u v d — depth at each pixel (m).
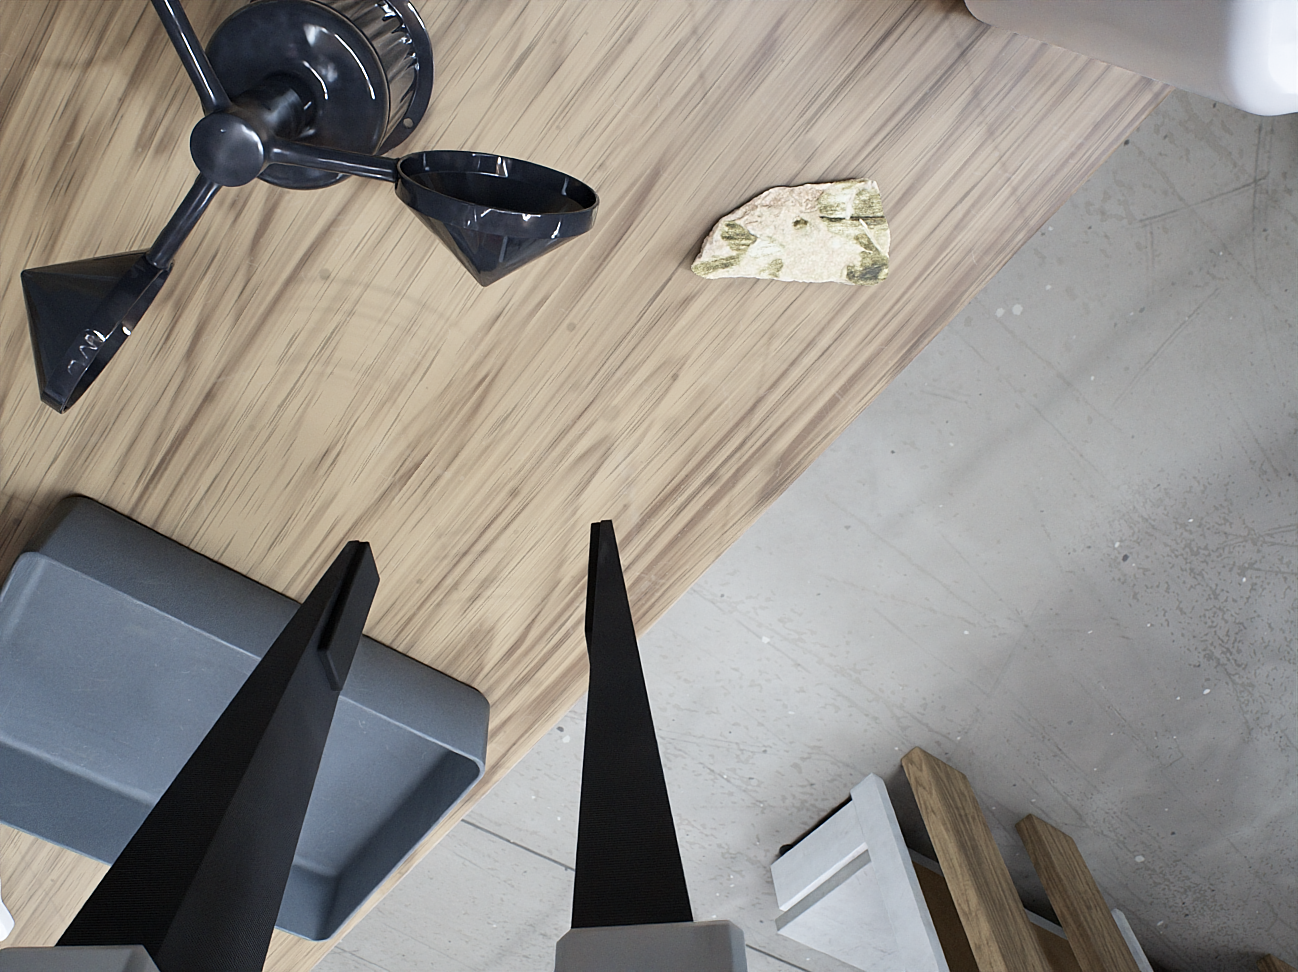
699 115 0.422
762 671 1.725
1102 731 1.856
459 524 0.522
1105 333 1.424
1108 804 1.969
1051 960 1.847
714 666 1.713
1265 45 0.226
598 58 0.408
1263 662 1.789
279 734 0.149
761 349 0.480
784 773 1.862
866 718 1.799
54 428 0.481
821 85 0.418
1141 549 1.634
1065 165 0.440
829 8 0.402
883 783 1.874
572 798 1.866
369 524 0.520
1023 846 2.021
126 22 0.389
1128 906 2.158
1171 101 1.256
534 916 2.048
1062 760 1.891
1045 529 1.601
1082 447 1.523
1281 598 1.710
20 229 0.430
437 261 0.449
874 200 0.432
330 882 0.650
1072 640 1.730
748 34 0.406
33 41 0.391
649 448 0.505
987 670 1.755
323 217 0.435
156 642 0.549
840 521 1.570
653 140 0.426
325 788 0.615
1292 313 1.422
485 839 1.914
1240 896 2.171
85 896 0.665
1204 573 1.669
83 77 0.399
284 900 0.621
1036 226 0.455
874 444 1.500
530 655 0.571
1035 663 1.753
